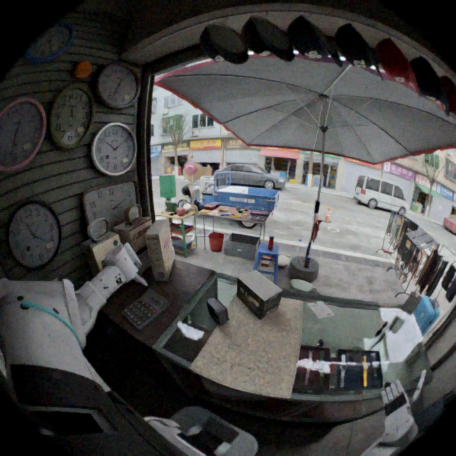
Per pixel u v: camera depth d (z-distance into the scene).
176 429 0.211
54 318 0.073
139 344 0.511
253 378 0.395
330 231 4.133
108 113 0.594
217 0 0.191
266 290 0.628
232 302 0.713
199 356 0.465
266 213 2.756
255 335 0.554
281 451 0.412
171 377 0.616
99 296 0.364
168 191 3.175
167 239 0.868
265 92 1.547
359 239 3.709
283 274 2.462
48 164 0.392
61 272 0.532
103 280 0.394
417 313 0.984
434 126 0.547
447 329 0.410
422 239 1.510
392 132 1.320
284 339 0.531
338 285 2.163
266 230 4.025
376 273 2.344
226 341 0.529
